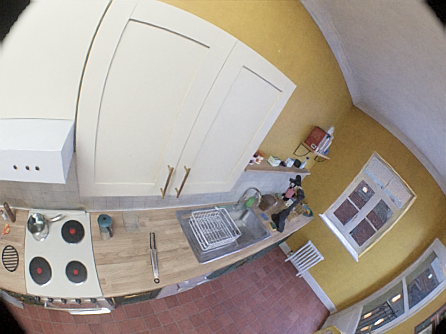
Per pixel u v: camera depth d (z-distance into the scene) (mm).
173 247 1052
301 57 946
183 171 699
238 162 865
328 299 1959
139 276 758
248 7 557
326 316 1753
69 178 654
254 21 634
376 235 1724
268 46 788
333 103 1594
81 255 620
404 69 501
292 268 2528
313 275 2302
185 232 1206
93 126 369
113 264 719
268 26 684
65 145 270
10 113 132
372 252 1620
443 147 544
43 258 404
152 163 595
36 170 206
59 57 184
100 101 339
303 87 1178
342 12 513
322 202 2372
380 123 1640
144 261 856
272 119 766
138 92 398
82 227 748
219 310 1482
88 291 490
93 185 484
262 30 693
